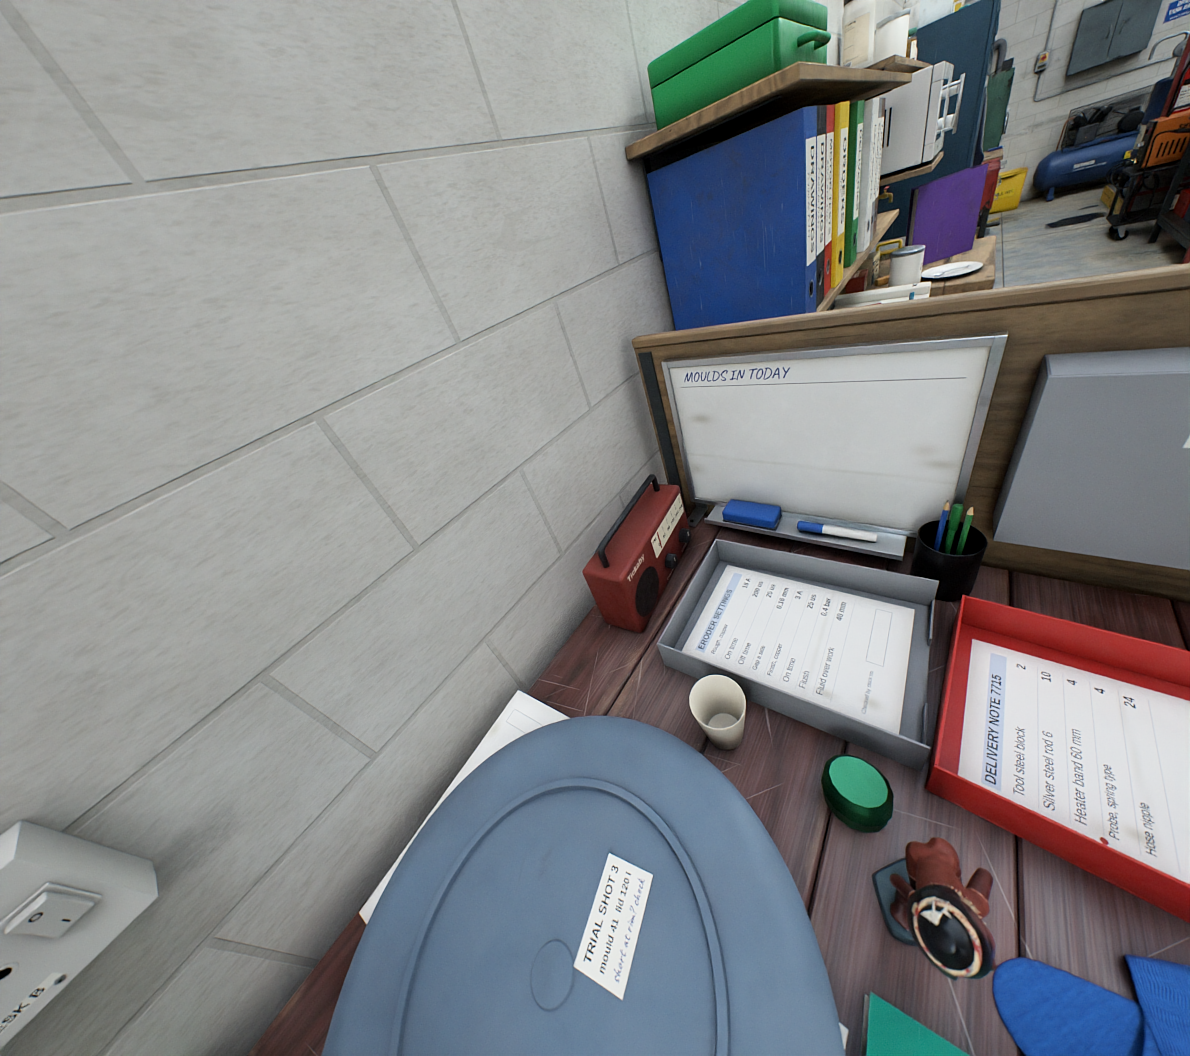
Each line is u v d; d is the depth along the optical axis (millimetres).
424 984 386
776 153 648
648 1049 318
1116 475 461
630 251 786
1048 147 5450
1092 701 472
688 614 720
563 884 414
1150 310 416
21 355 285
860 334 573
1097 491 480
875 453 651
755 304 804
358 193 427
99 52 292
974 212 1762
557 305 662
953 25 1933
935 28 1966
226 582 389
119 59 299
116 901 331
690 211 771
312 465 430
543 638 753
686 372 757
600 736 529
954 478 607
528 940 388
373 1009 384
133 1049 386
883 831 439
